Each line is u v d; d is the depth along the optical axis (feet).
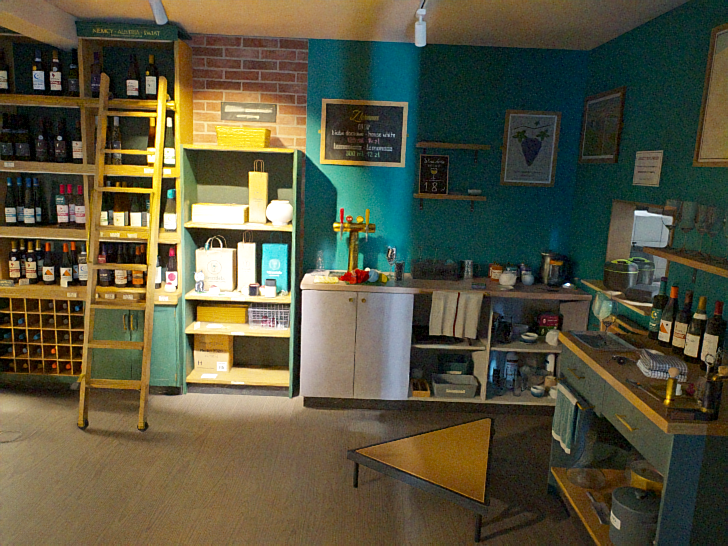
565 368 9.654
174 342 13.469
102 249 13.657
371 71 13.766
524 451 11.853
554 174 14.135
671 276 9.725
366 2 10.432
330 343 13.068
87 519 9.053
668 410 6.510
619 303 11.592
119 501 9.558
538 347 13.367
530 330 14.775
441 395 13.491
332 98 13.876
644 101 10.903
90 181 13.303
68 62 13.687
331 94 13.860
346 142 14.033
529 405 13.581
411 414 13.398
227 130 12.993
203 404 13.464
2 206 13.481
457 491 9.043
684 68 9.588
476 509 8.779
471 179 14.222
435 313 12.757
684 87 9.565
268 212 13.613
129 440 11.617
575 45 13.203
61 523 8.928
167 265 13.681
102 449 11.218
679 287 9.472
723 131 8.440
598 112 12.931
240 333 13.702
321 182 14.234
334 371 13.188
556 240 14.494
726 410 6.745
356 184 14.243
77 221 13.451
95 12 12.015
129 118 13.918
